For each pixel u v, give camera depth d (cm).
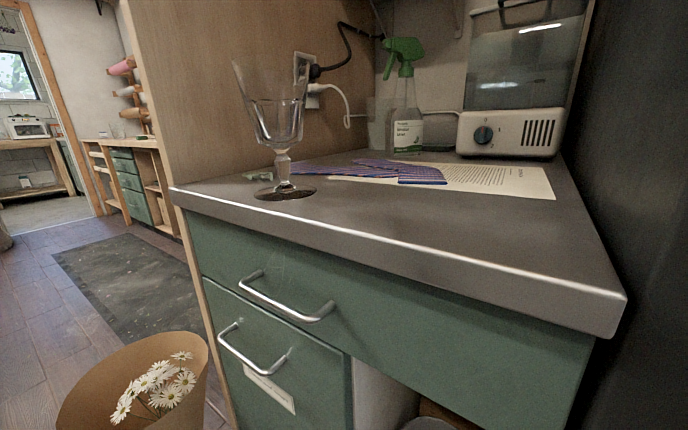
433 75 75.5
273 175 41.7
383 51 81.5
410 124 59.3
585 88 48.5
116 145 223.6
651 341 13.9
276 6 51.8
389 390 45.8
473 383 21.3
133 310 151.8
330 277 27.5
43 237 263.7
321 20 62.1
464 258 17.2
